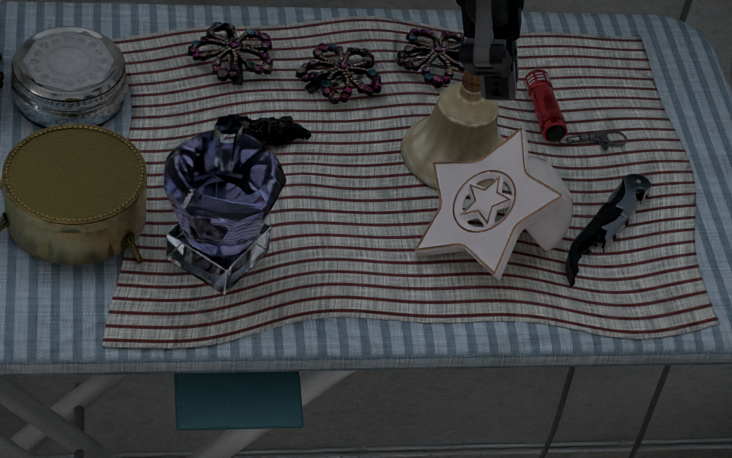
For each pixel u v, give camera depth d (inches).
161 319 43.25
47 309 43.09
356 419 79.04
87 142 44.83
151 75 49.56
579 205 48.05
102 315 43.18
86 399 59.19
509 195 47.98
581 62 52.41
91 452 58.45
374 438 80.33
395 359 43.70
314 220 46.35
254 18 52.01
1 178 43.70
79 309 43.22
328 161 47.99
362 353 43.53
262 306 43.97
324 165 47.84
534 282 45.76
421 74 51.12
